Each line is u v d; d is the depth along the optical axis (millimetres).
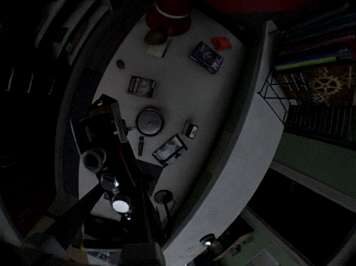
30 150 478
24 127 388
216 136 532
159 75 400
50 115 700
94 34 818
